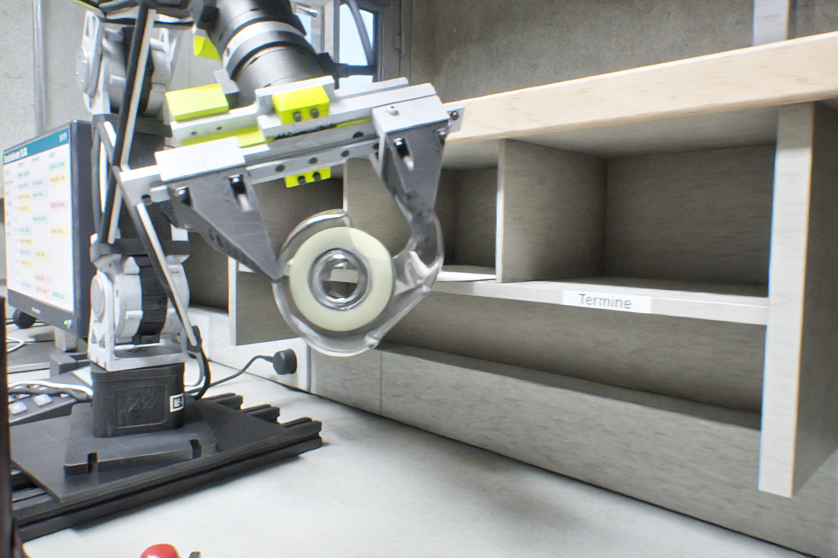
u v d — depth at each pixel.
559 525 0.529
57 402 0.737
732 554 0.485
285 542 0.494
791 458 0.368
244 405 0.879
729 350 0.569
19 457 0.570
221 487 0.598
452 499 0.578
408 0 2.985
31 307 1.195
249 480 0.615
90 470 0.542
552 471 0.646
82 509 0.520
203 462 0.600
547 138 0.519
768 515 0.501
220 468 0.615
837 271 0.423
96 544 0.486
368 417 0.831
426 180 0.354
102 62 0.592
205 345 1.163
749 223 0.553
